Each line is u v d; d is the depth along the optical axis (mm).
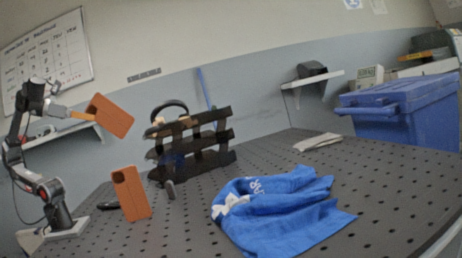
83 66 1800
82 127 1646
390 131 993
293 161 939
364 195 517
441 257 935
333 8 2067
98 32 1814
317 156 908
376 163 660
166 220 712
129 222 752
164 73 1907
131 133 1895
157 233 634
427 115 864
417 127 857
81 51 1789
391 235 345
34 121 1769
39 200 1801
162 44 1892
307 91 2064
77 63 1790
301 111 2065
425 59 2116
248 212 542
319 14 2050
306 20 2036
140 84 1886
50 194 709
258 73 2002
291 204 541
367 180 582
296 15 2022
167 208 810
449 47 1648
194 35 1921
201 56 1937
